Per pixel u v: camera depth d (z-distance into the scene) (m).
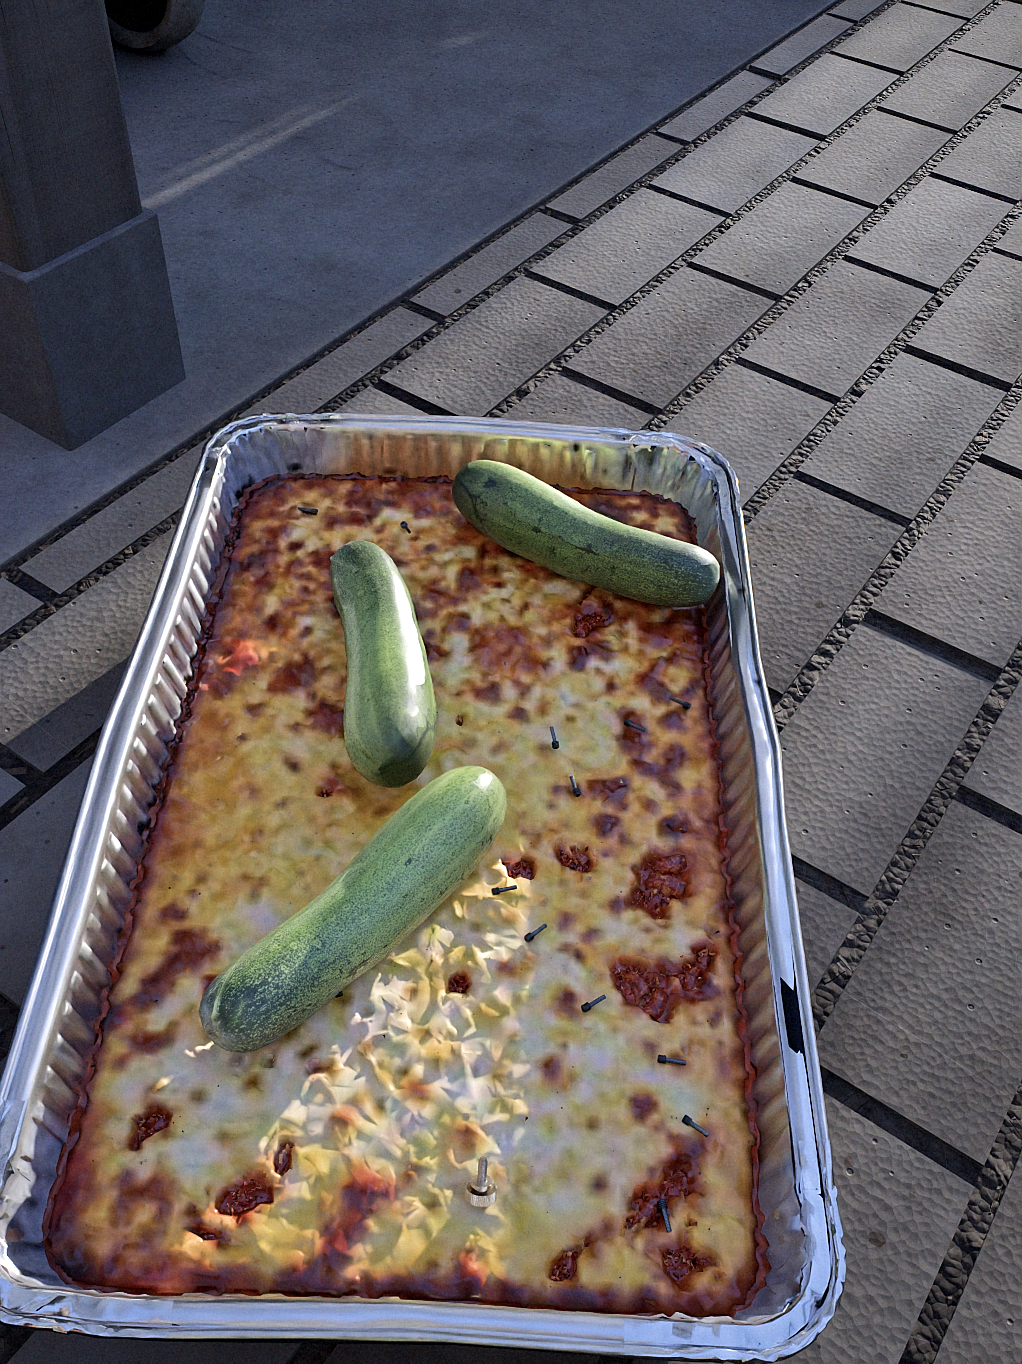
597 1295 0.469
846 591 0.800
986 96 1.318
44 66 0.709
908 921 0.639
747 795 0.600
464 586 0.716
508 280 1.036
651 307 1.012
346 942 0.523
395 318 0.987
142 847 0.593
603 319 1.002
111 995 0.543
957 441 0.913
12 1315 0.428
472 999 0.547
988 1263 0.529
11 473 0.838
